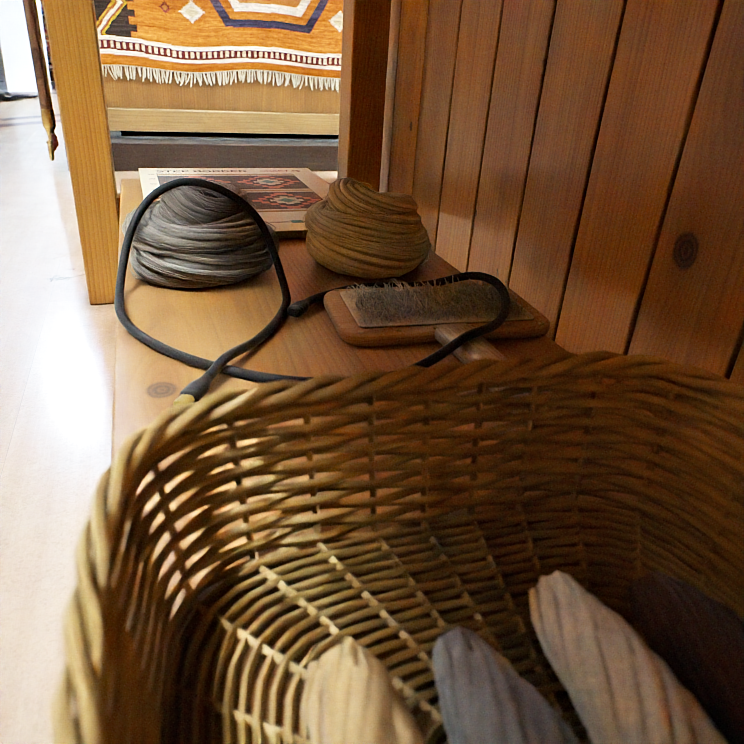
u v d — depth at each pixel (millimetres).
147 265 628
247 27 2096
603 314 645
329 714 211
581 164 655
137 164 2107
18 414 784
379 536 330
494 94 800
